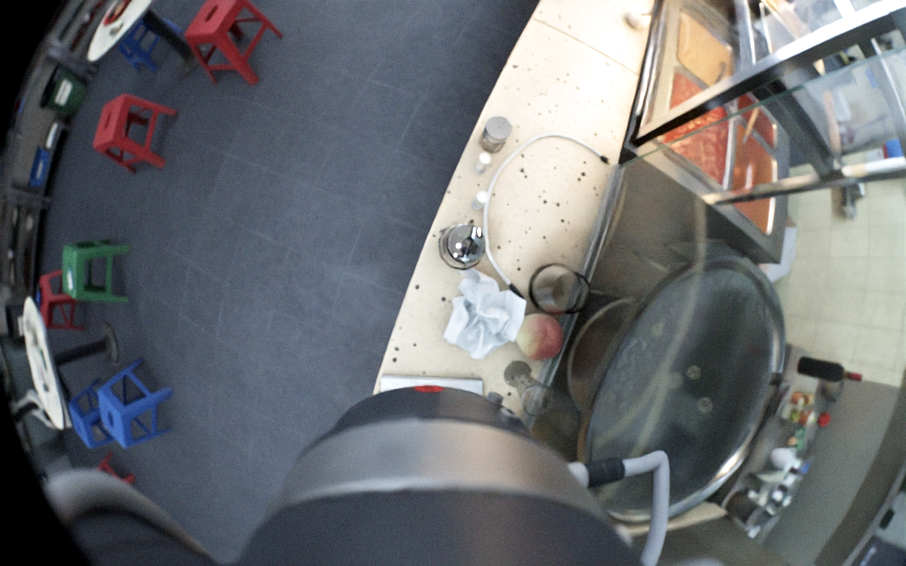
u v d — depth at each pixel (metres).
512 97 0.553
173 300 1.047
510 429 0.059
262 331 1.184
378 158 1.298
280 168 1.194
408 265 1.335
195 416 1.057
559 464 0.055
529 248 0.563
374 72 1.278
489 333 0.542
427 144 1.343
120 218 0.907
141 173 0.951
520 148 0.550
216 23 0.681
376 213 1.302
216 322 1.120
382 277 1.312
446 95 1.356
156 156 0.924
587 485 0.082
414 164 1.333
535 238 0.565
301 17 1.162
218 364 1.117
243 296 1.161
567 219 0.578
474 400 0.097
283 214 1.205
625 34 0.612
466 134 1.380
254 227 1.172
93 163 0.762
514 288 0.549
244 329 1.160
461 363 0.539
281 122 1.184
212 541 0.970
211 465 1.059
